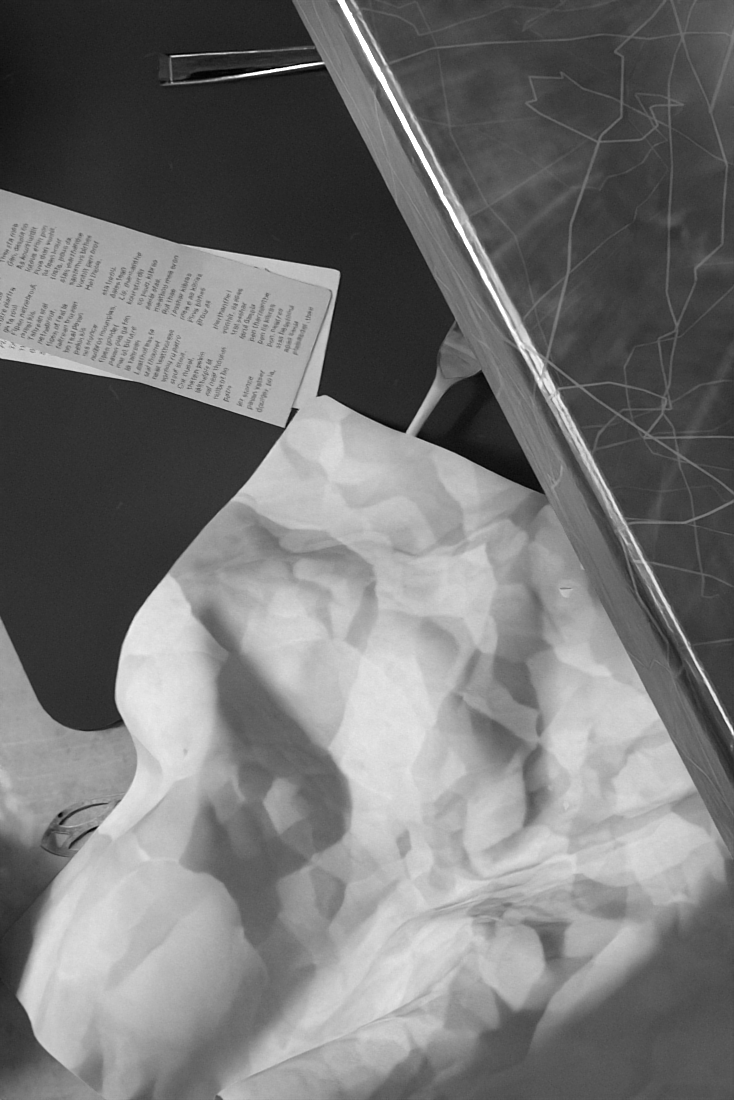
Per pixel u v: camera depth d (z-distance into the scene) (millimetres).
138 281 929
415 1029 735
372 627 849
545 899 788
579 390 295
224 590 869
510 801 822
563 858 810
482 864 830
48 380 922
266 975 822
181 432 916
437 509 876
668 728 310
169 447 915
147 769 875
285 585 866
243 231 934
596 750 815
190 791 825
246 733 834
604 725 814
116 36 954
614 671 819
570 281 298
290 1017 825
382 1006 792
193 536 907
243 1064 821
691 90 303
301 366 920
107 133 945
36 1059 869
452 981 750
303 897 825
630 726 810
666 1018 772
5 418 919
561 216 300
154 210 937
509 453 911
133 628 879
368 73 308
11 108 948
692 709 289
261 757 831
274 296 926
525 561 842
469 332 320
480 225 300
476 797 822
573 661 832
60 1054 806
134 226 936
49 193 940
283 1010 826
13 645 899
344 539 878
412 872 834
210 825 819
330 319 924
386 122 308
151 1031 807
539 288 298
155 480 912
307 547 878
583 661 830
